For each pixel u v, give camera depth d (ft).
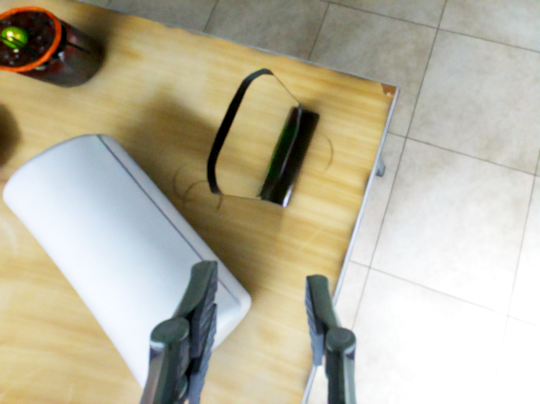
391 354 3.776
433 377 3.700
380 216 4.130
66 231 1.472
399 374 3.726
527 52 4.515
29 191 1.527
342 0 4.880
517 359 3.692
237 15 4.926
